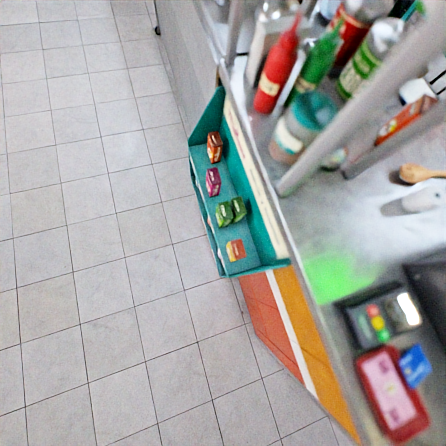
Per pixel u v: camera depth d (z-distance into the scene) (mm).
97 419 1051
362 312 382
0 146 1379
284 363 812
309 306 445
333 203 483
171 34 1272
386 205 497
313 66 423
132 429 1055
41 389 1059
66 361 1102
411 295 401
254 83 535
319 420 1154
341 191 494
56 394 1060
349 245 458
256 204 631
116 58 1680
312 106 384
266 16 581
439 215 505
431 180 532
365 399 380
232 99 552
